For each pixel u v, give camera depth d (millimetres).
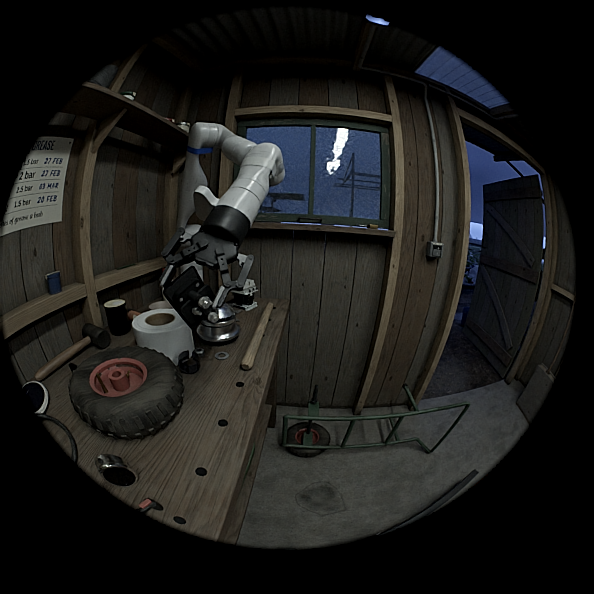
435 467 639
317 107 815
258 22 378
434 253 951
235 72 776
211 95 885
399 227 925
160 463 202
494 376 1295
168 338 454
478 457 533
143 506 83
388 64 676
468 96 619
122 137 585
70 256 484
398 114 773
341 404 1290
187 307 291
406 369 1181
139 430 227
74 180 429
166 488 155
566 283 603
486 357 1588
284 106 827
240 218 346
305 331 1173
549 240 768
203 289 308
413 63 571
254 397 404
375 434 1035
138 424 227
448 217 940
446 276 1018
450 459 650
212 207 361
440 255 947
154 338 437
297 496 631
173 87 740
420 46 351
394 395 1240
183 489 164
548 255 801
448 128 796
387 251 1014
